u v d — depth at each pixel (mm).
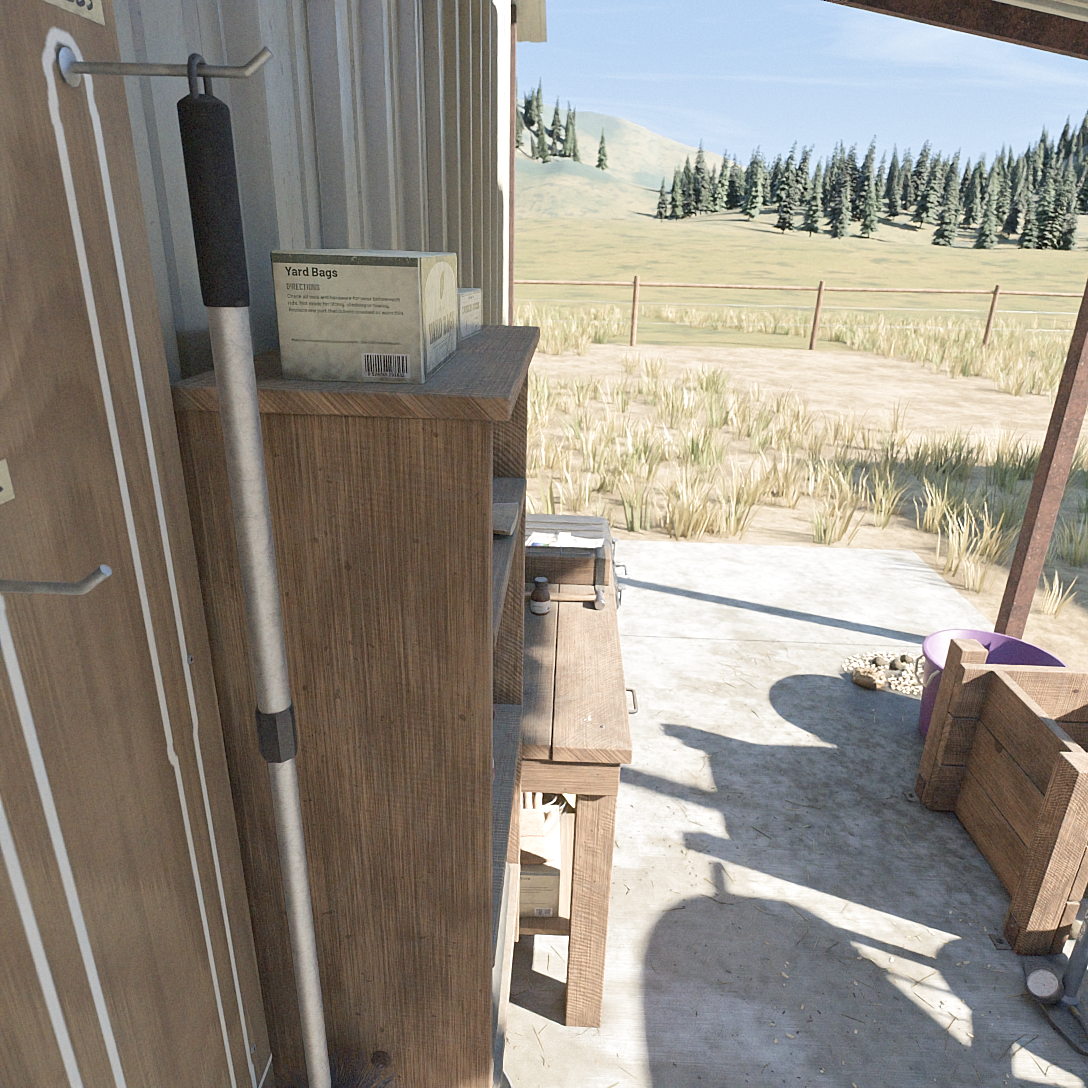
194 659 696
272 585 617
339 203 1173
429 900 871
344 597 736
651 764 2881
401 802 822
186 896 697
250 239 897
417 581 728
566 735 1605
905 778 2847
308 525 710
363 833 839
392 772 808
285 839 704
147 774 623
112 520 562
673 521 5444
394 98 1573
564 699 1732
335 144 1144
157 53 688
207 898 740
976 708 2519
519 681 1423
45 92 475
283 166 992
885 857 2472
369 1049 963
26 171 461
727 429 8267
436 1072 975
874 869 2422
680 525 5219
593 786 1616
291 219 1040
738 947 2137
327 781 815
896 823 2621
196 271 783
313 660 762
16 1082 482
